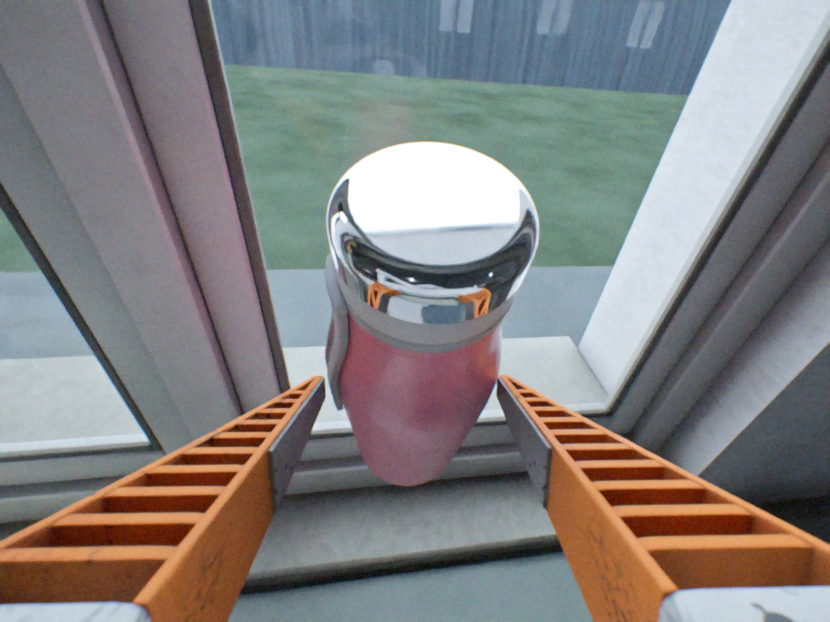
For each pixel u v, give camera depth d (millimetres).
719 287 310
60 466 333
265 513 97
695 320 331
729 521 75
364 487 406
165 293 230
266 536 362
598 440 108
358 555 355
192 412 297
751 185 257
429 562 373
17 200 198
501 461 411
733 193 264
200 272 238
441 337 96
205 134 192
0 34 150
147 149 190
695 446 397
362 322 102
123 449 333
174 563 61
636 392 387
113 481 352
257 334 274
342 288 101
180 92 180
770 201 265
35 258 220
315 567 347
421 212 89
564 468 93
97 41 156
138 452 339
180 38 168
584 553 82
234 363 288
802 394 322
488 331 104
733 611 53
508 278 85
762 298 308
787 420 347
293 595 344
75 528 70
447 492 408
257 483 92
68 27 152
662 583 58
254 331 272
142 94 178
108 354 267
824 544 66
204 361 267
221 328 266
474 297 83
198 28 167
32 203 200
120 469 347
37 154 187
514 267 86
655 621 58
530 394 142
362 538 367
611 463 92
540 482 107
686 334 341
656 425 409
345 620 333
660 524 74
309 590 348
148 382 288
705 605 54
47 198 200
